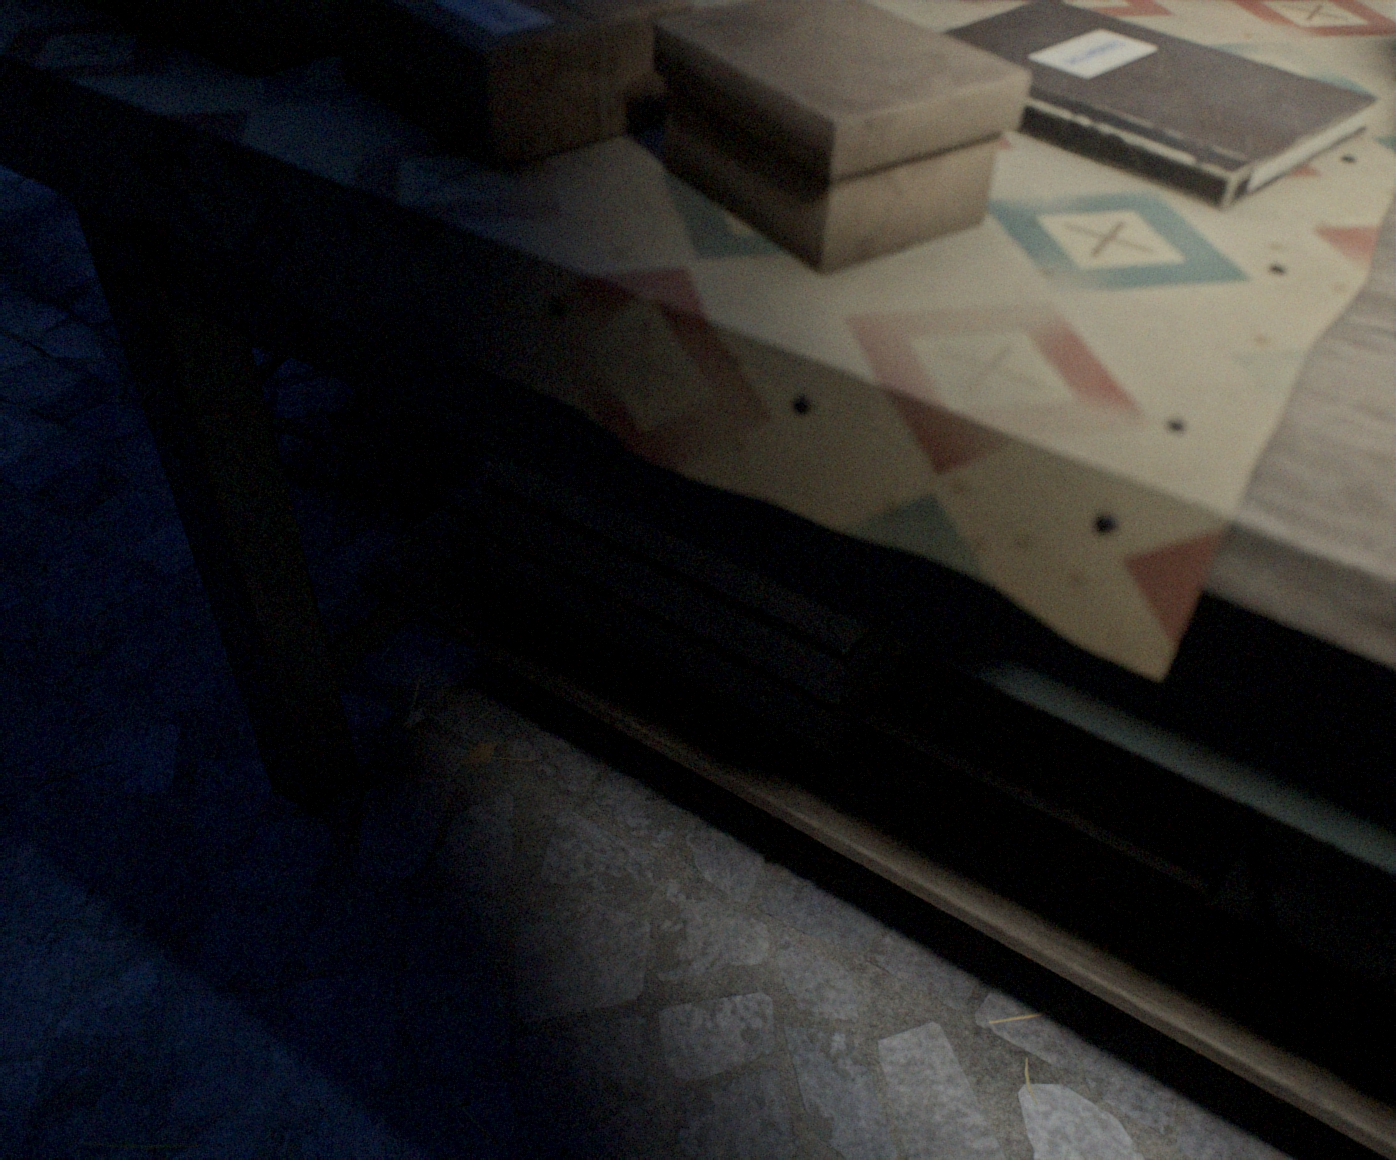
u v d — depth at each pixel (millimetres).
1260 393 463
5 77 693
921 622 604
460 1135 1020
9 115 713
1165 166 590
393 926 1163
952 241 548
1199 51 694
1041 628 561
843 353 475
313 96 650
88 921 1159
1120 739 572
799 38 536
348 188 574
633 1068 1067
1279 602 417
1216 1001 911
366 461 1711
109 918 1159
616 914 1182
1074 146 621
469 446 1741
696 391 517
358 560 1553
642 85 615
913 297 509
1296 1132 1046
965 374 466
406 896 1190
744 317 493
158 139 640
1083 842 1015
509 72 560
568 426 675
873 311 499
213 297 813
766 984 1133
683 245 537
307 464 1699
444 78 583
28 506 1613
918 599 596
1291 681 500
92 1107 1027
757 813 1279
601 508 1039
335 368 777
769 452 512
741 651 1040
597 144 616
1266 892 885
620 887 1205
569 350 548
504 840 1241
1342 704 492
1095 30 716
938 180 526
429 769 1306
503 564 1177
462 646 1445
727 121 536
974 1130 1036
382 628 1246
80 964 1126
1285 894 879
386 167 587
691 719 1102
